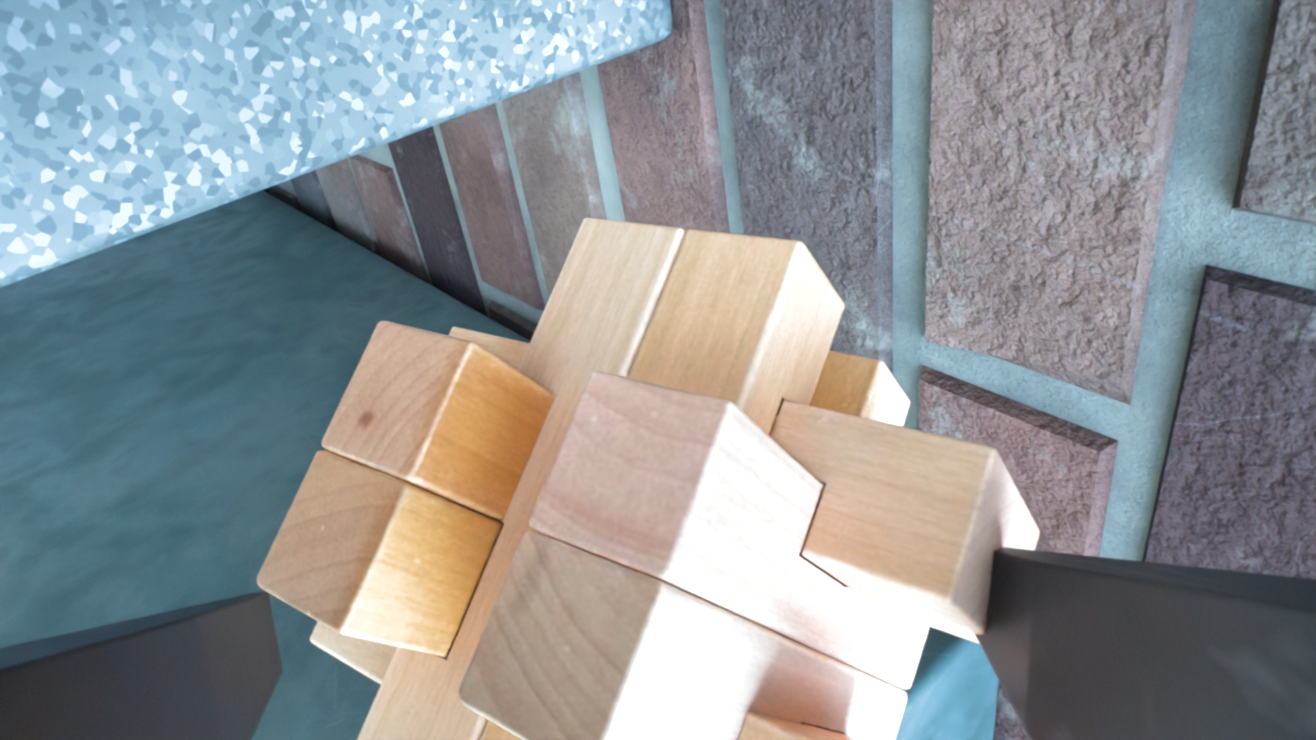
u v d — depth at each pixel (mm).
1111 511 262
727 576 81
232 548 370
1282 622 57
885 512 91
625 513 77
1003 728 341
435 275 581
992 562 95
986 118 230
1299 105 176
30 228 200
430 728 98
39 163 197
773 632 93
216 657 87
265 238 659
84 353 545
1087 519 264
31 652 69
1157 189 208
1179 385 227
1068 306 237
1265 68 179
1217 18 184
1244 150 191
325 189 672
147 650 77
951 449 90
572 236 421
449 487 96
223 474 415
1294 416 206
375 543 90
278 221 685
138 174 210
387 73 240
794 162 288
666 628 74
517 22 259
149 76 205
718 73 302
